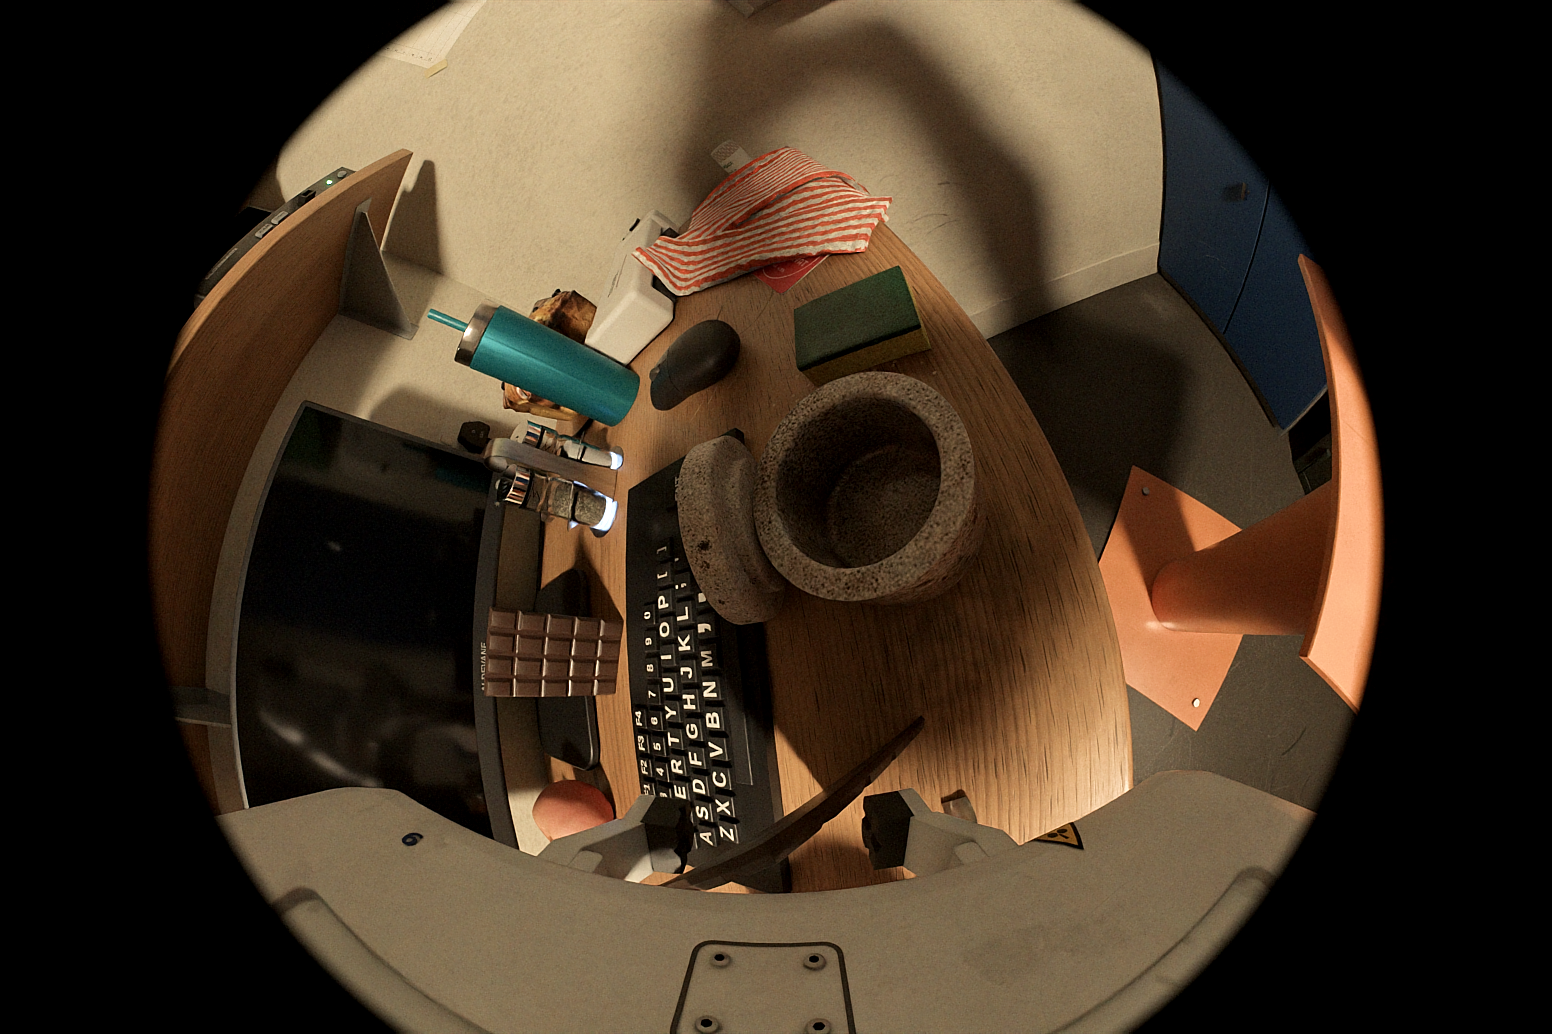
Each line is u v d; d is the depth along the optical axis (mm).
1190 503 433
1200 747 301
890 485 167
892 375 125
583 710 300
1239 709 251
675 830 69
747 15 133
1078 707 102
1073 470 650
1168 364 475
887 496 167
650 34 149
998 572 139
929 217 509
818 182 263
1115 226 394
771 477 151
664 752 214
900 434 156
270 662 95
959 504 102
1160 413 500
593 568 359
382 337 319
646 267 354
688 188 437
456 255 398
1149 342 509
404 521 257
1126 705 89
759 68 235
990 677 131
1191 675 368
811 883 148
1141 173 221
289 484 143
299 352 174
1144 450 530
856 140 365
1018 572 133
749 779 173
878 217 212
